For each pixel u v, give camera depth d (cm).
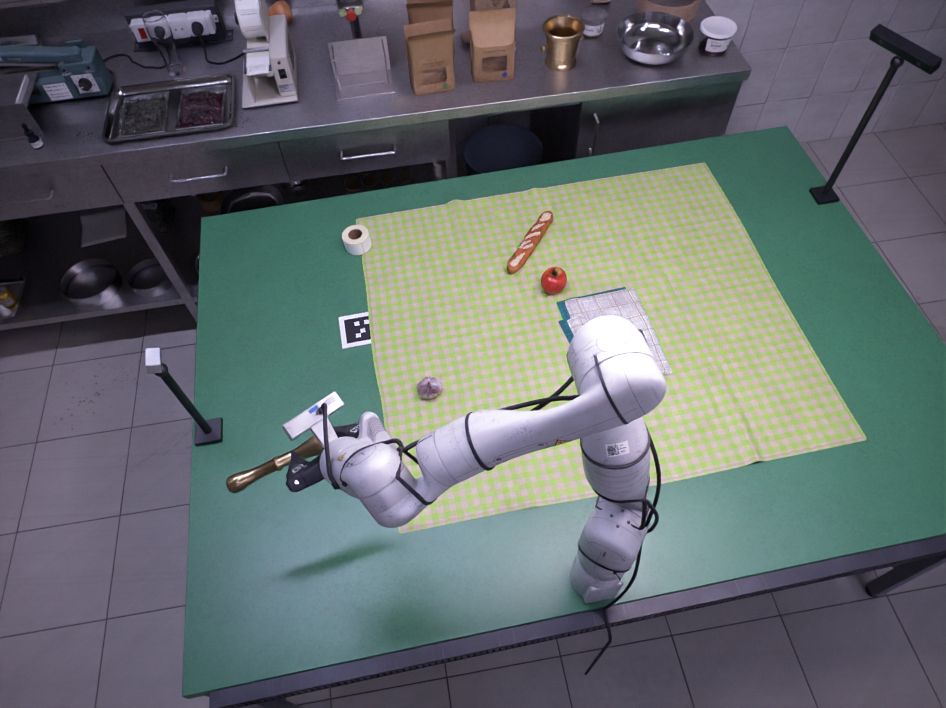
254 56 187.2
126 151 183.1
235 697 121.9
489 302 170.2
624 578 131.2
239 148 191.1
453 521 138.6
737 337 161.8
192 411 142.1
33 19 209.9
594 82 193.4
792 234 179.9
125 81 200.9
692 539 135.0
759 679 187.2
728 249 177.5
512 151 245.4
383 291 173.2
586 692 186.7
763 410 150.6
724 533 135.5
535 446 75.4
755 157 197.1
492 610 128.6
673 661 190.4
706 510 138.3
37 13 208.6
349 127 188.4
